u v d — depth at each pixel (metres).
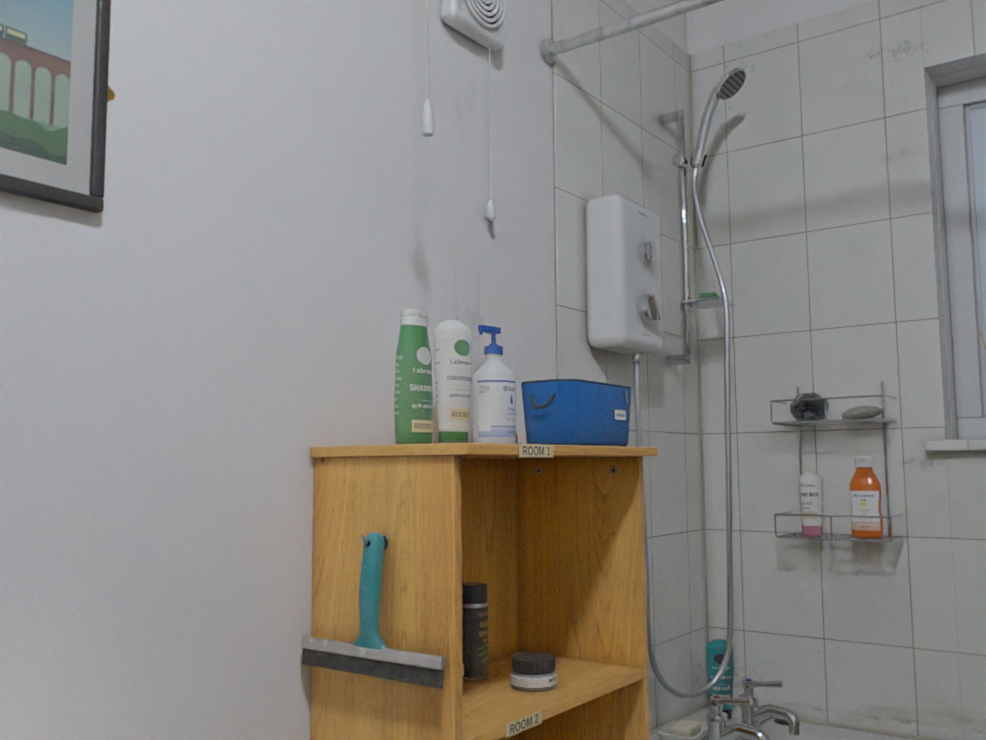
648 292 1.992
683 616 2.240
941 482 2.046
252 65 1.269
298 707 1.258
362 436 1.394
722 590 2.330
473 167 1.673
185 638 1.123
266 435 1.245
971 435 2.141
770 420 2.174
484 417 1.487
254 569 1.214
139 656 1.071
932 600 2.039
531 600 1.667
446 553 1.149
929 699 2.027
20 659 0.961
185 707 1.116
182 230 1.158
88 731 1.016
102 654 1.035
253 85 1.268
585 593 1.601
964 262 2.179
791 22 2.347
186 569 1.130
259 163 1.267
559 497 1.649
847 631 2.141
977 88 2.192
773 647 2.241
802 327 2.260
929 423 2.071
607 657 1.566
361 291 1.414
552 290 1.866
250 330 1.235
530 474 1.690
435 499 1.167
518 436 1.732
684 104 2.456
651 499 2.143
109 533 1.051
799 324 2.265
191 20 1.191
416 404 1.295
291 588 1.262
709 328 2.407
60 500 1.007
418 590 1.172
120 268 1.085
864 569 2.129
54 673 0.989
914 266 2.116
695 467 2.356
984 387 2.149
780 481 2.263
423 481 1.181
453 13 1.597
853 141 2.221
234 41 1.246
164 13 1.158
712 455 2.374
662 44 2.367
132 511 1.077
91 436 1.042
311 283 1.331
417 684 1.125
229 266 1.214
